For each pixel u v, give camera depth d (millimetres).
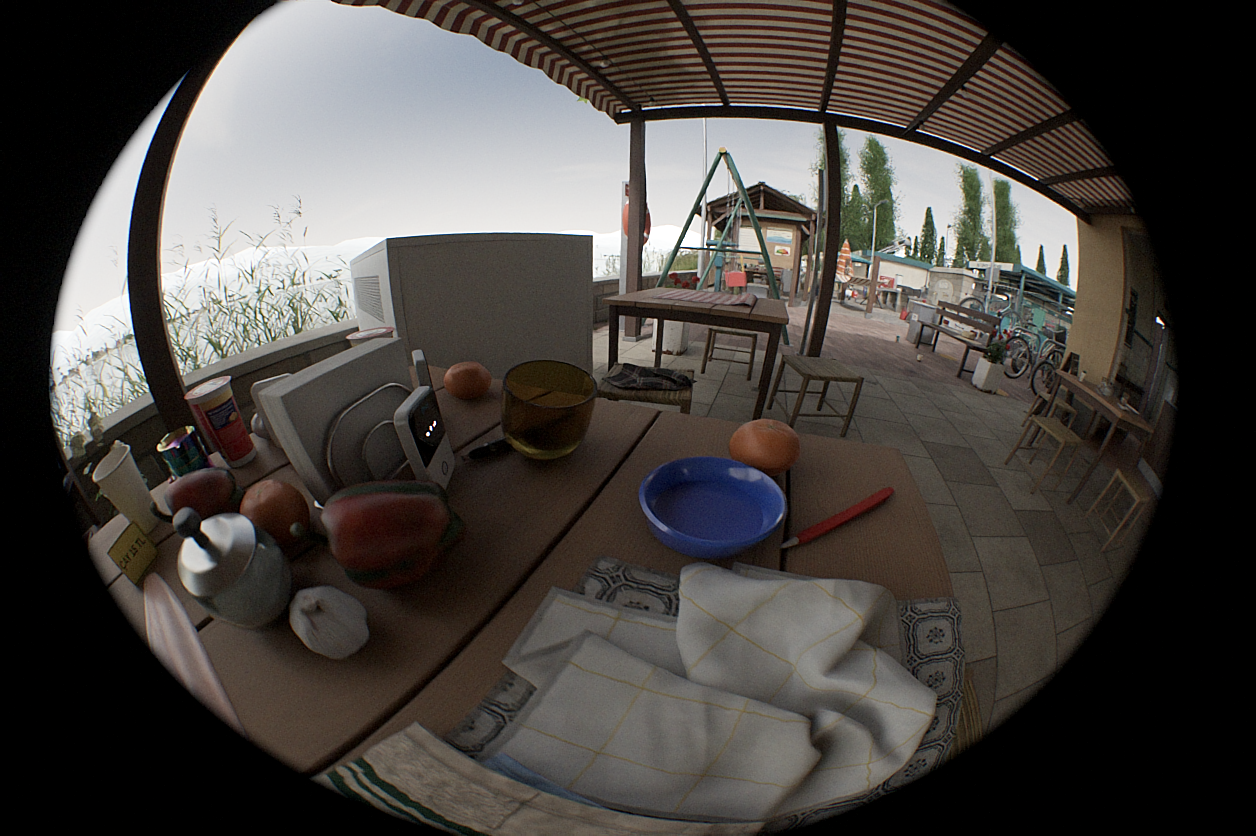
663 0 551
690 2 544
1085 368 938
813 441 332
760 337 3344
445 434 266
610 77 1507
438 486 190
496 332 883
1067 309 4625
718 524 215
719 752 51
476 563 182
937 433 1371
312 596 92
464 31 657
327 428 190
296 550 151
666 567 187
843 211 16607
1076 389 635
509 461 298
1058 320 5370
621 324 3397
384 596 140
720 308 1250
